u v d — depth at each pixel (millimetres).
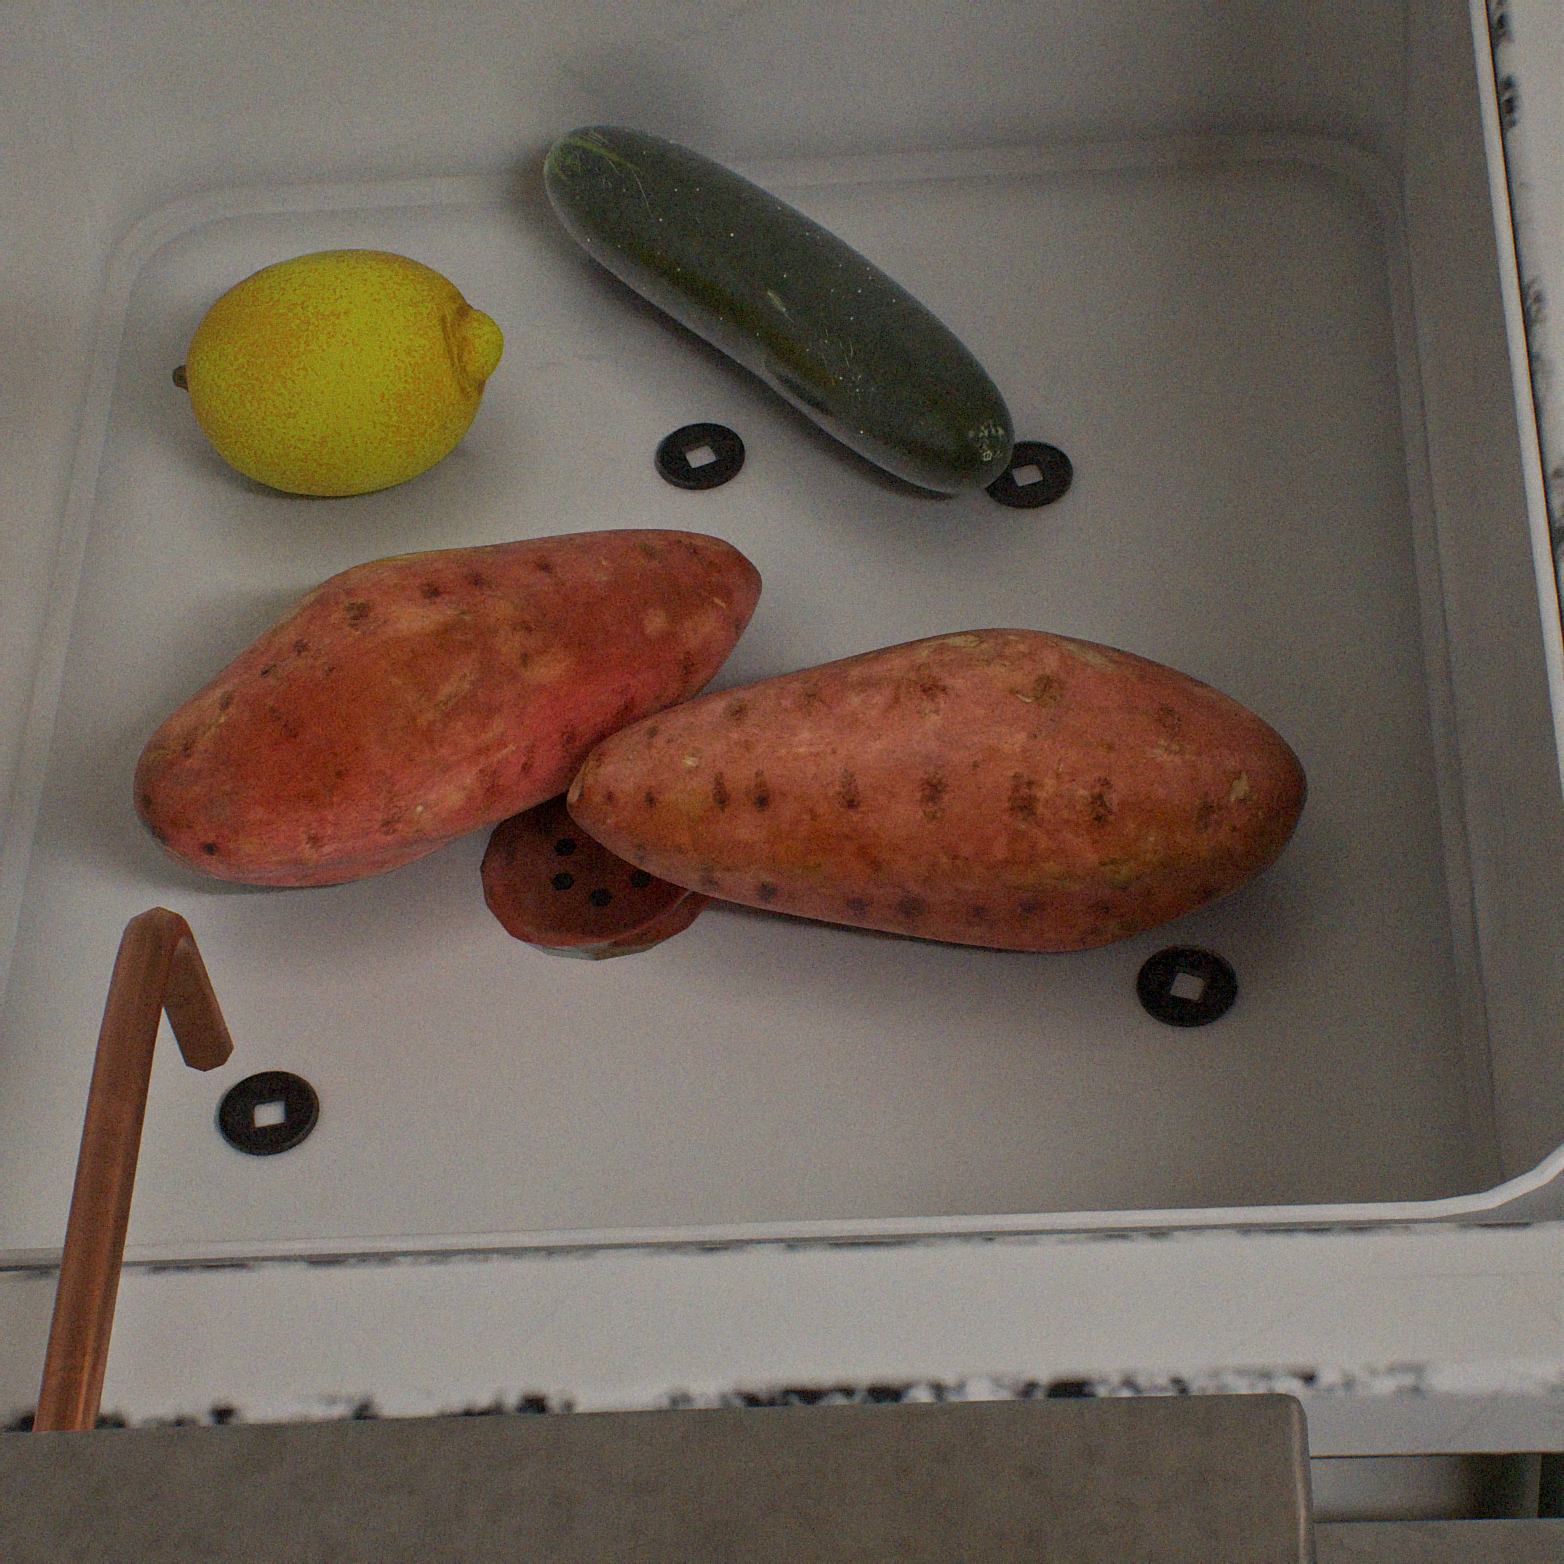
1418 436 1338
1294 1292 854
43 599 1331
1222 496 1332
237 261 1442
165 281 1439
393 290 1321
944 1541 726
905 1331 856
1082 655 1190
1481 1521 818
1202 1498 727
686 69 1414
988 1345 852
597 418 1378
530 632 1214
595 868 1256
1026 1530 726
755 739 1187
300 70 1418
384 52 1411
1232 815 1178
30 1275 885
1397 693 1273
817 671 1201
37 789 1295
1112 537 1324
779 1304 863
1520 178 1059
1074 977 1215
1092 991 1211
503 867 1258
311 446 1322
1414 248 1351
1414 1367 842
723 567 1271
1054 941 1198
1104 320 1387
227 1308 874
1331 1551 816
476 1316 868
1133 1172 1170
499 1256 878
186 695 1316
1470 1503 949
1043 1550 723
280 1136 1201
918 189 1435
